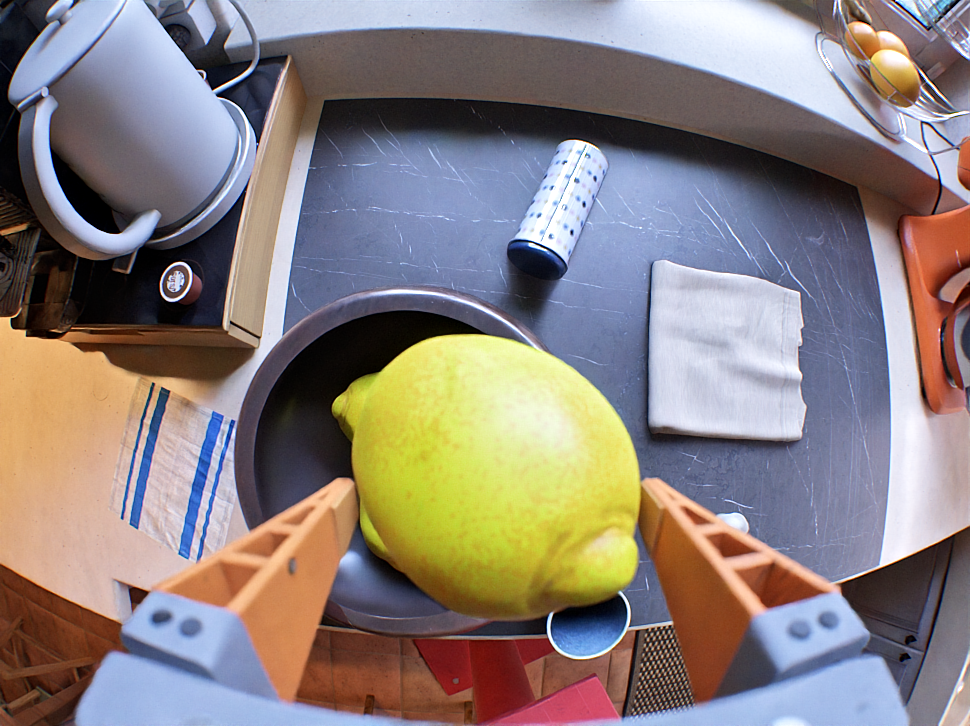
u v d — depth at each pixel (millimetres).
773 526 472
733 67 426
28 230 273
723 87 442
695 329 487
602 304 494
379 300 344
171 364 456
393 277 483
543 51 435
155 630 51
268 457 390
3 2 124
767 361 484
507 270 492
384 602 378
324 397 426
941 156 466
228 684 51
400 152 504
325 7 402
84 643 1131
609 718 483
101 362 449
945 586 680
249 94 407
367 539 370
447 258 490
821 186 548
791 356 497
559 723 480
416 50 439
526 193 506
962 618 563
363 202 493
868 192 562
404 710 1224
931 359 491
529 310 487
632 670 1277
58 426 432
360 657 1241
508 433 100
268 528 91
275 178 453
